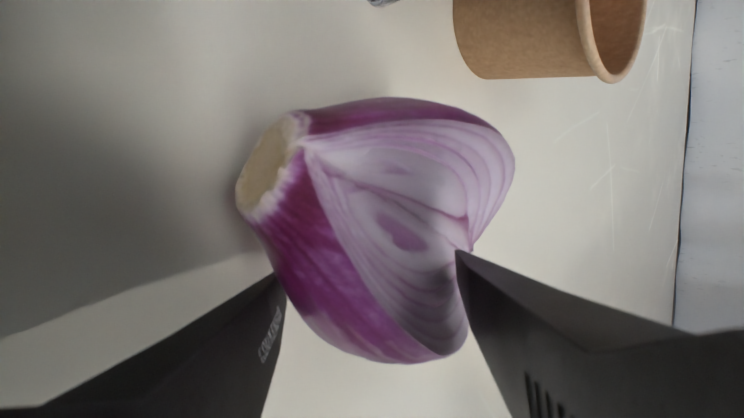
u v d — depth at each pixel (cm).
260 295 9.1
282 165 7.5
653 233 47.6
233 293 11.4
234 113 10.9
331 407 14.6
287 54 11.8
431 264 10.2
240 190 8.3
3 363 8.1
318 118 7.7
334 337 8.8
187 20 9.8
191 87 10.0
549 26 13.9
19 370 8.3
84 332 9.0
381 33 14.2
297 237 7.4
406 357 8.5
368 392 15.9
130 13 9.0
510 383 7.8
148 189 9.6
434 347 8.5
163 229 9.9
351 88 13.6
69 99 8.4
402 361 8.7
